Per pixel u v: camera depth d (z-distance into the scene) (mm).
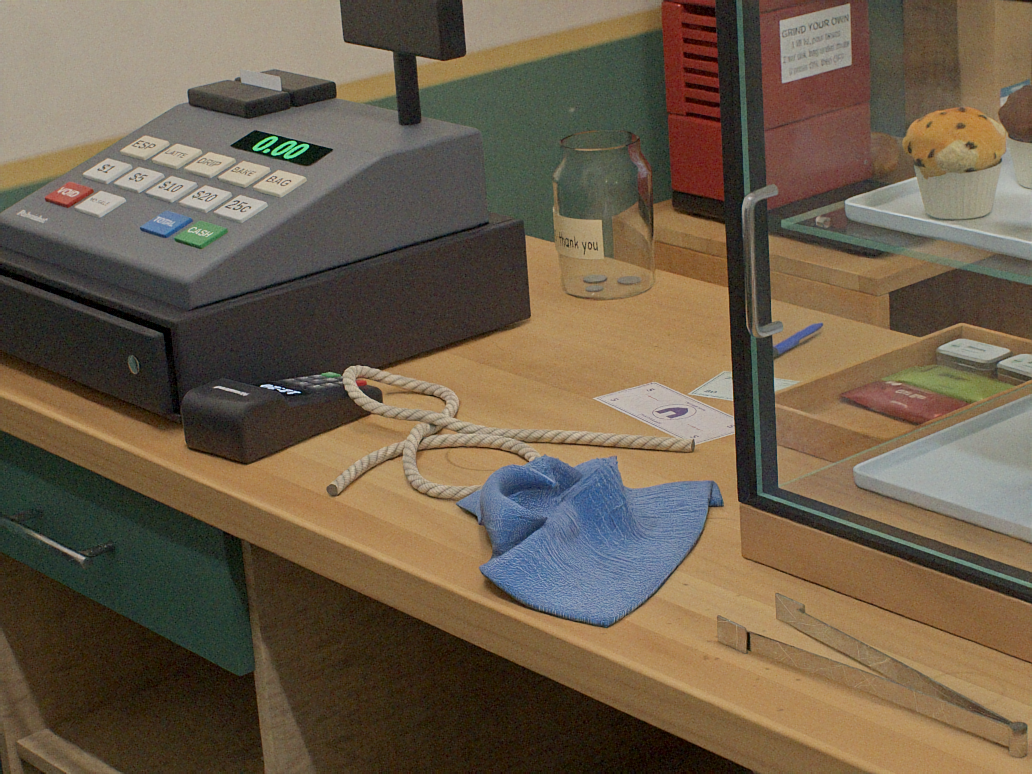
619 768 2537
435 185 2406
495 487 1945
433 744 2370
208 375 2267
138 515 2290
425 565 1955
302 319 2321
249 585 2205
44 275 2402
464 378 2361
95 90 2744
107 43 2741
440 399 2311
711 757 2553
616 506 1951
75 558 2312
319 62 2923
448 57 2378
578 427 2218
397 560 1968
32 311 2404
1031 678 1704
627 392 2292
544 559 1895
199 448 2219
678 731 1742
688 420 2213
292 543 2072
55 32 2699
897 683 1672
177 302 2274
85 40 2724
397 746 2342
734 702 1701
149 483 2232
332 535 2026
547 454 2161
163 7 2776
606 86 3211
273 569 2208
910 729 1648
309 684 2260
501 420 2248
